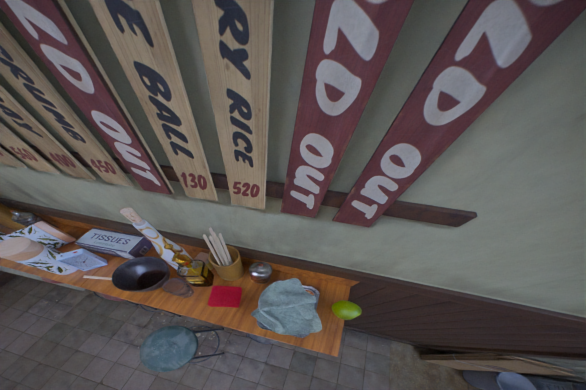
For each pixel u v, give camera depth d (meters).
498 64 0.112
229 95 0.162
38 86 0.199
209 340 1.297
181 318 1.385
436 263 0.345
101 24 0.141
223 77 0.152
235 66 0.144
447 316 0.593
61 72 0.175
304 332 0.424
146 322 1.366
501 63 0.112
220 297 0.477
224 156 0.221
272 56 0.146
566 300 0.350
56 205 0.551
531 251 0.262
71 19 0.143
